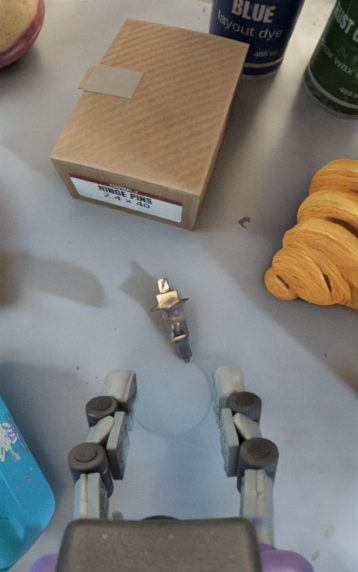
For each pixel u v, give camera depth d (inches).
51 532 7.78
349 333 9.01
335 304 9.14
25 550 5.40
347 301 8.27
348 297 8.11
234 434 4.59
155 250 9.18
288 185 9.68
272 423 8.54
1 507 5.33
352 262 7.56
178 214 8.35
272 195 9.60
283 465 8.36
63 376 8.53
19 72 10.09
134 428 8.39
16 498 5.94
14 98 9.89
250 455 4.17
